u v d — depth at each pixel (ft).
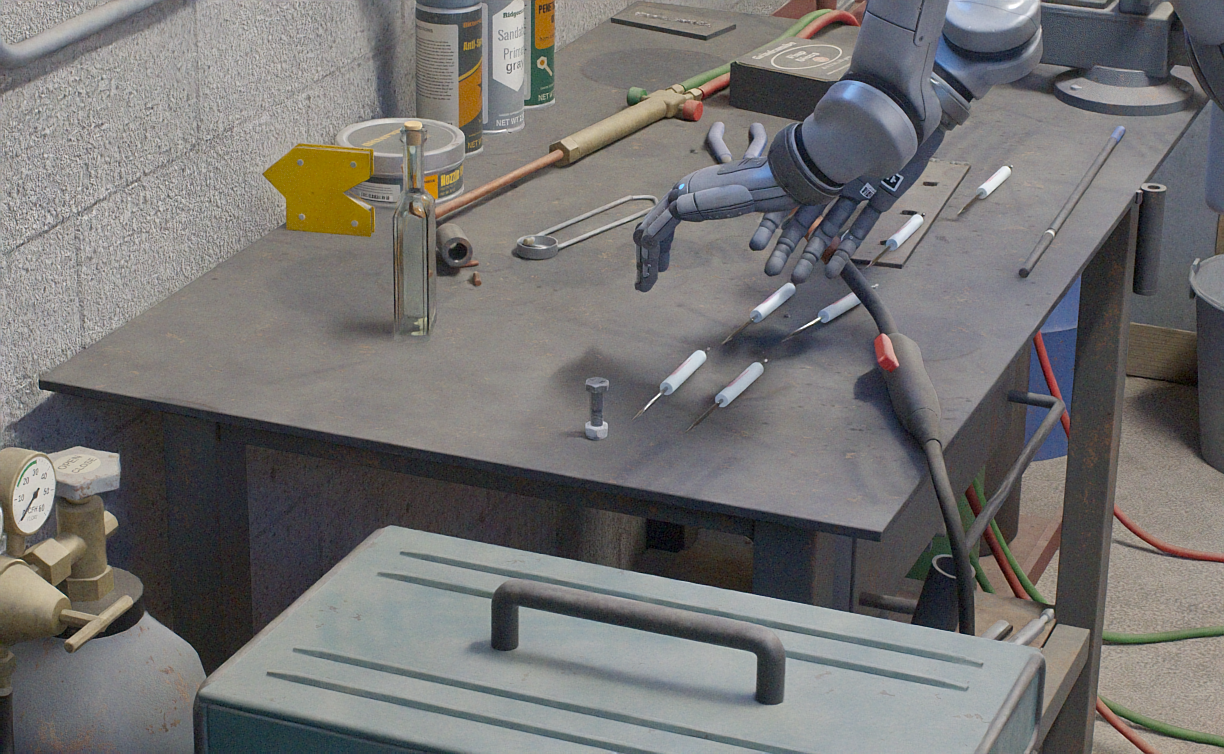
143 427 8.199
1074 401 10.573
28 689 6.324
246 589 7.904
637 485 6.901
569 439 7.152
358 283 8.161
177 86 8.083
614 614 5.880
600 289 8.143
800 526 6.757
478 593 6.252
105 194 7.807
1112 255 10.321
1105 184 9.094
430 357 7.646
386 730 5.695
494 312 7.962
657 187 8.996
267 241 8.479
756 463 7.031
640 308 8.007
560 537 11.478
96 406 7.933
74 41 7.434
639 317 7.943
